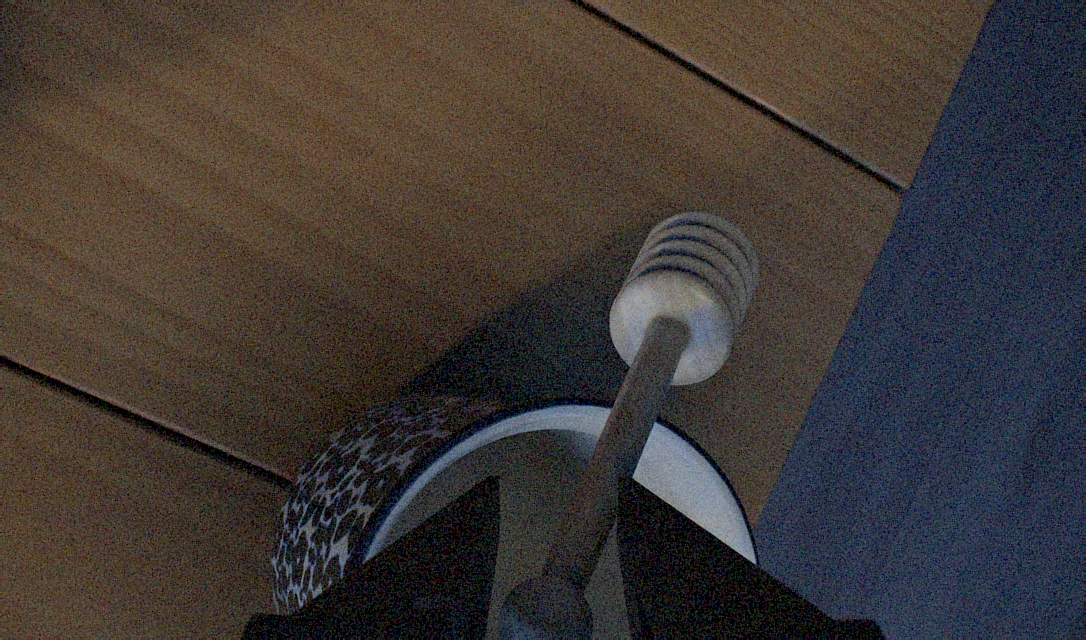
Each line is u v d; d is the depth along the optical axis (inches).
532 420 16.06
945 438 59.73
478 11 19.08
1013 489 61.00
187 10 17.96
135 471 18.32
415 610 10.21
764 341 20.83
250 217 18.44
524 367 19.76
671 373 13.37
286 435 18.86
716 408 20.70
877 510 59.08
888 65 21.00
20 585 18.03
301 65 18.45
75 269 17.86
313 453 18.03
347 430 17.81
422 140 19.02
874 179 21.13
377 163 18.87
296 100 18.47
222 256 18.38
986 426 60.28
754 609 10.25
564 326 19.88
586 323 19.97
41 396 17.88
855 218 21.08
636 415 12.78
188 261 18.26
